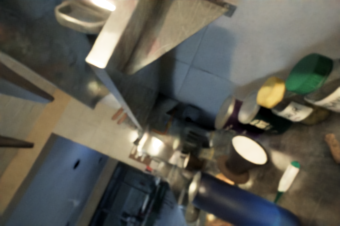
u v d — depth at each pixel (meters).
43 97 0.120
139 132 1.558
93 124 2.836
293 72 0.393
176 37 0.379
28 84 0.113
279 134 0.575
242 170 0.591
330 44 0.403
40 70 0.644
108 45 0.285
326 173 0.388
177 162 1.307
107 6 0.342
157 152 1.310
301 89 0.357
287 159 0.504
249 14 0.405
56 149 3.691
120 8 0.298
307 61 0.365
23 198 3.382
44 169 3.599
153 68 0.645
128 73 0.360
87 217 7.767
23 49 0.556
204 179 0.396
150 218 7.853
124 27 0.292
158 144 1.322
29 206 3.693
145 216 7.930
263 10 0.385
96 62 0.278
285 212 0.395
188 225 1.041
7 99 2.210
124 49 0.322
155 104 1.130
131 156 2.751
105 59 0.280
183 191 1.174
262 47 0.477
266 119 0.552
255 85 0.651
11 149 2.598
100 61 0.279
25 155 2.711
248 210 0.379
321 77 0.337
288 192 0.456
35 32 0.570
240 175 0.623
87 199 7.835
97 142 2.786
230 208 0.378
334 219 0.343
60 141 3.702
